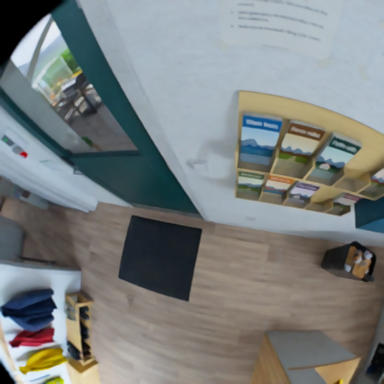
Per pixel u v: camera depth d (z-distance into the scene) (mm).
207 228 1730
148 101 355
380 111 222
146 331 1420
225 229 1721
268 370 885
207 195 1031
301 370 666
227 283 1569
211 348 1368
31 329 488
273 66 231
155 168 771
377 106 215
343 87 219
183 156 635
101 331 1382
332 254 1400
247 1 100
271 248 1650
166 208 1577
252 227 1661
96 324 1407
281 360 820
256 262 1617
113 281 1583
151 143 564
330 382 602
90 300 1501
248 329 1423
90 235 1747
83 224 1795
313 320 1403
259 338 1386
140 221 1772
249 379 1223
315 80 232
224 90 316
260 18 132
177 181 893
